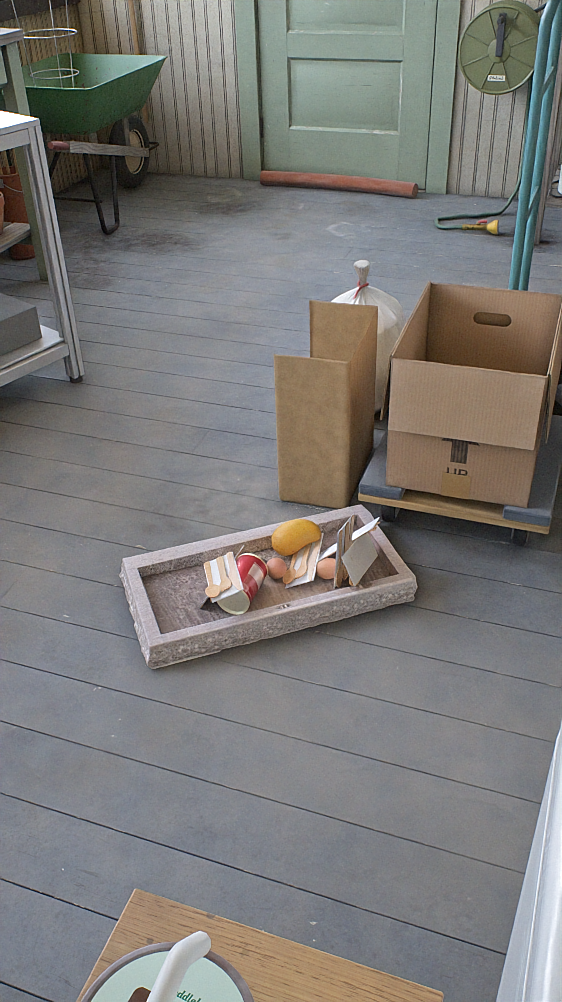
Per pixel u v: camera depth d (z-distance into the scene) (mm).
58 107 3536
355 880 1363
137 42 4218
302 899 1341
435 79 3873
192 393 2646
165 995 512
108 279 3410
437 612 1842
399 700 1652
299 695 1670
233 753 1566
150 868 1391
